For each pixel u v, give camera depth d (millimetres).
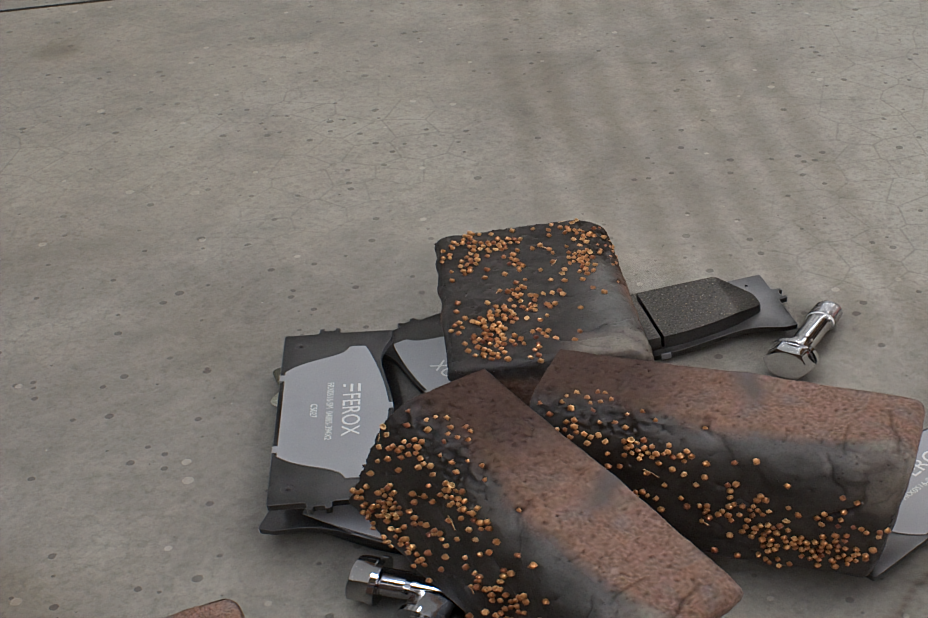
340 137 955
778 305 780
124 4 1130
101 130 962
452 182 907
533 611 549
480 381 588
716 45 1072
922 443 682
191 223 867
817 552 601
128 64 1043
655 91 1011
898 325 784
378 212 878
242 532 652
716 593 530
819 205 886
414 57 1054
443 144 947
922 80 1026
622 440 585
